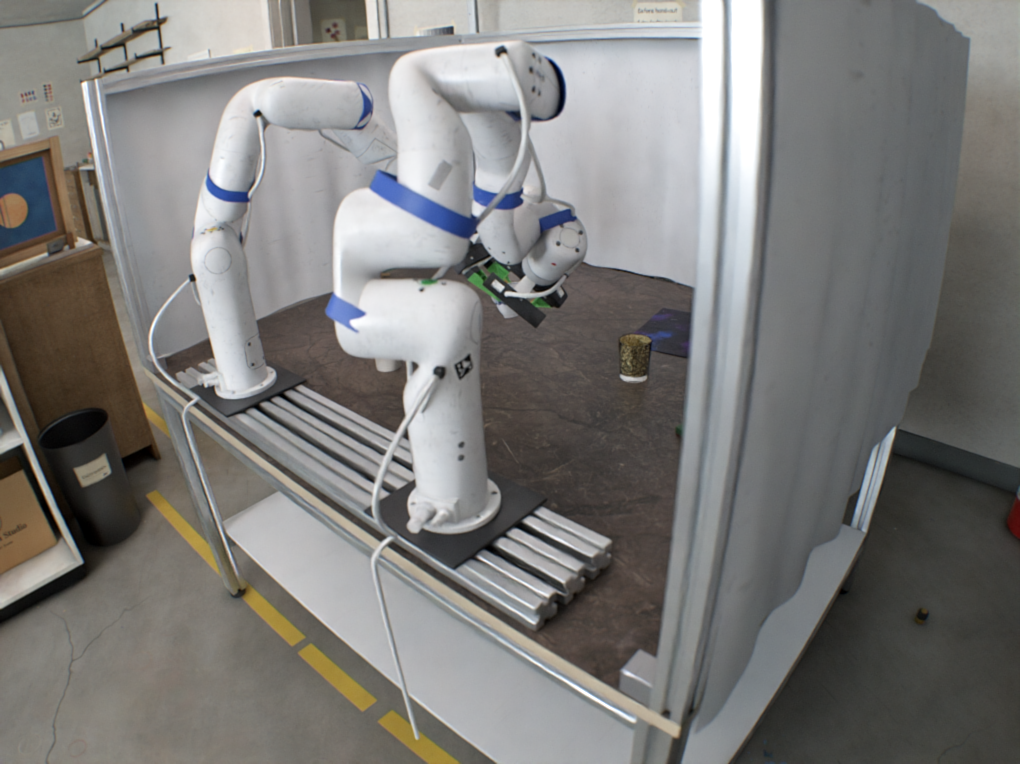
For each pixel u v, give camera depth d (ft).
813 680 4.770
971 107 5.434
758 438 1.475
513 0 8.573
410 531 2.793
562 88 2.760
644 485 3.246
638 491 3.206
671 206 5.634
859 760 4.031
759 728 4.446
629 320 5.123
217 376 3.995
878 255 2.108
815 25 1.130
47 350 6.688
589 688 2.350
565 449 3.574
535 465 3.455
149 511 7.215
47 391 6.801
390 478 3.182
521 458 3.520
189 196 4.827
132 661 5.180
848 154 1.584
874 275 2.140
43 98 19.997
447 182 2.318
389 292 2.446
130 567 6.327
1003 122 5.270
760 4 1.053
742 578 1.714
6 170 5.900
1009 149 5.333
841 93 1.332
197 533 6.852
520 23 8.673
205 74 4.423
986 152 5.512
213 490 7.582
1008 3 4.794
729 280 1.372
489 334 5.011
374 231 2.366
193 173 4.781
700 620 1.775
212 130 4.772
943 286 6.394
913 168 2.315
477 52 2.343
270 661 5.279
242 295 3.796
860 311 1.982
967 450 6.817
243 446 3.789
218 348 3.868
